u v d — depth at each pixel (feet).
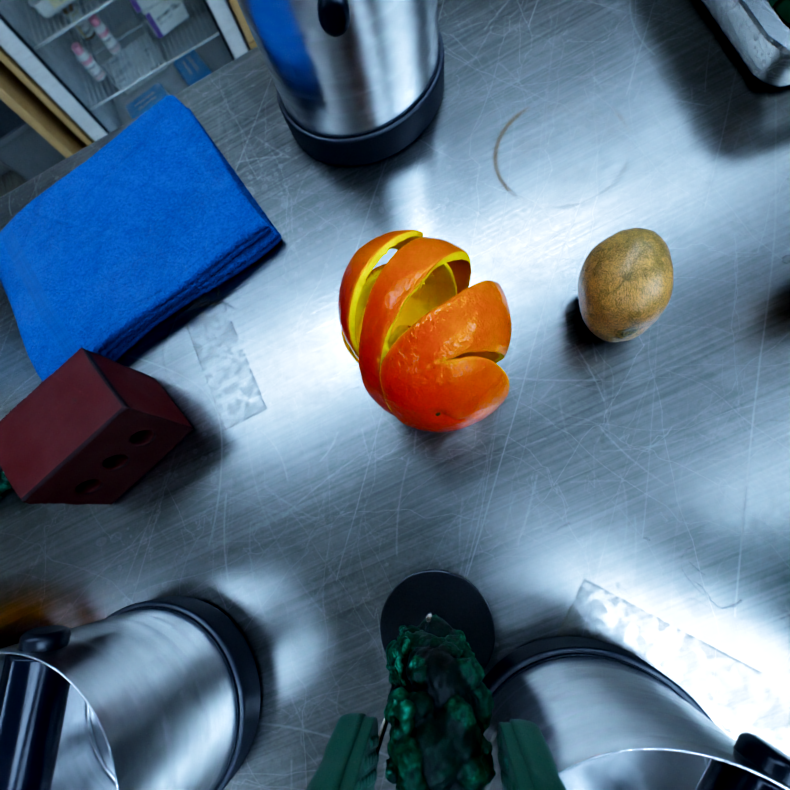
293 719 0.664
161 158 0.837
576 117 0.759
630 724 0.368
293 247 0.823
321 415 0.748
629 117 0.739
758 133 0.691
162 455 0.785
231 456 0.767
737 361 0.635
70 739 0.674
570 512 0.641
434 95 0.771
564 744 0.368
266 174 0.868
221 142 0.907
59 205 0.872
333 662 0.668
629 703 0.407
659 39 0.755
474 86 0.811
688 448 0.627
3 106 4.228
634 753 0.559
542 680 0.502
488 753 0.324
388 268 0.491
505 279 0.729
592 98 0.759
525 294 0.717
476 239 0.753
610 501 0.634
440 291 0.676
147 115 0.875
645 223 0.700
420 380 0.488
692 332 0.655
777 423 0.610
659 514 0.618
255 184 0.869
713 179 0.692
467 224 0.761
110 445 0.668
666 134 0.721
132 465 0.745
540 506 0.651
